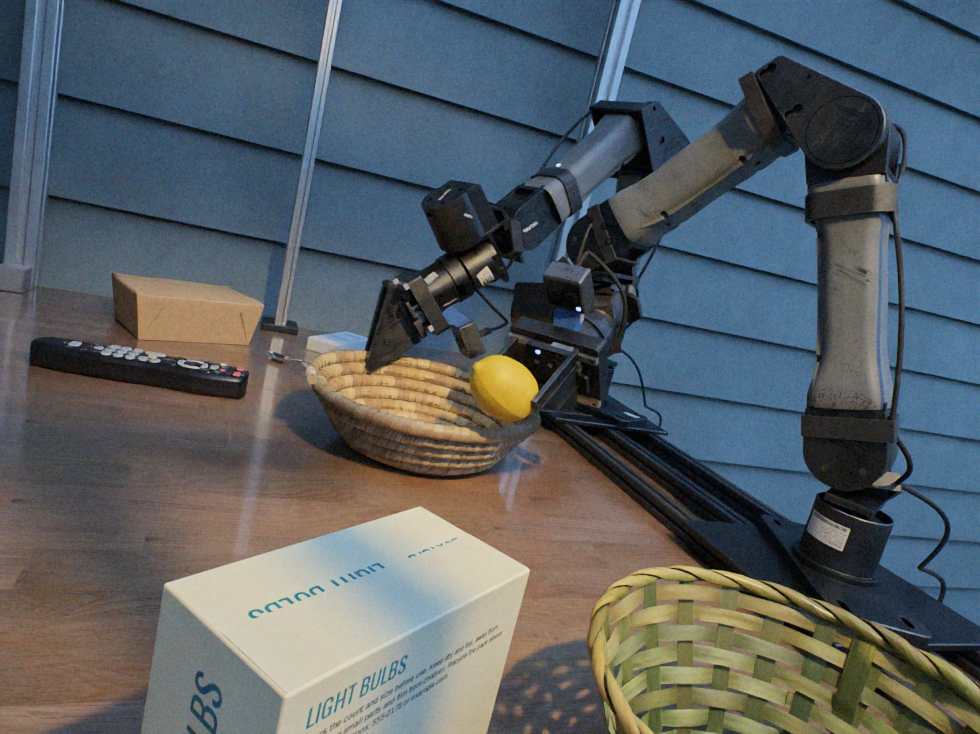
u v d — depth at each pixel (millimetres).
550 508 665
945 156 1662
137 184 1135
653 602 375
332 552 265
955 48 1594
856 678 364
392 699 231
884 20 1513
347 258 1284
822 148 555
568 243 734
